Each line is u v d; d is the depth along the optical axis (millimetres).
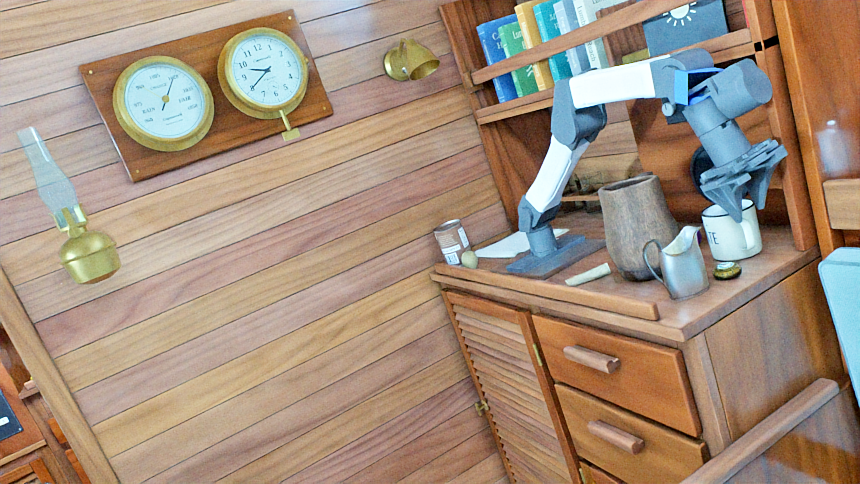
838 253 950
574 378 1234
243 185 1481
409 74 1492
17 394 2147
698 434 972
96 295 1367
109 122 1333
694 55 928
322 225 1571
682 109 1217
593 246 1370
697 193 1282
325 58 1540
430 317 1723
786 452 981
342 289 1607
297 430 1587
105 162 1353
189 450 1478
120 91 1278
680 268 964
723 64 1108
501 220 1795
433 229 1662
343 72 1562
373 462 1685
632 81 1005
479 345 1621
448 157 1706
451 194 1719
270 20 1457
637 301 964
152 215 1402
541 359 1341
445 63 1679
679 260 961
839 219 959
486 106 1723
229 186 1467
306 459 1603
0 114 1266
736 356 949
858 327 950
